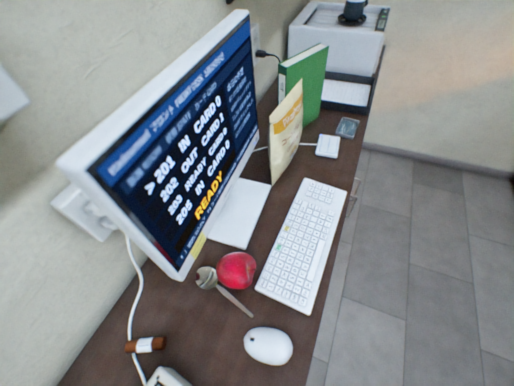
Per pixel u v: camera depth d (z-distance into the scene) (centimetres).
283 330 52.2
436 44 127.3
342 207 70.6
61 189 40.2
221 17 67.4
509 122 140.7
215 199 58.3
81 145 27.2
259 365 48.7
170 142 37.7
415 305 120.2
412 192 161.9
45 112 35.2
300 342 50.7
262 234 66.5
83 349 51.9
